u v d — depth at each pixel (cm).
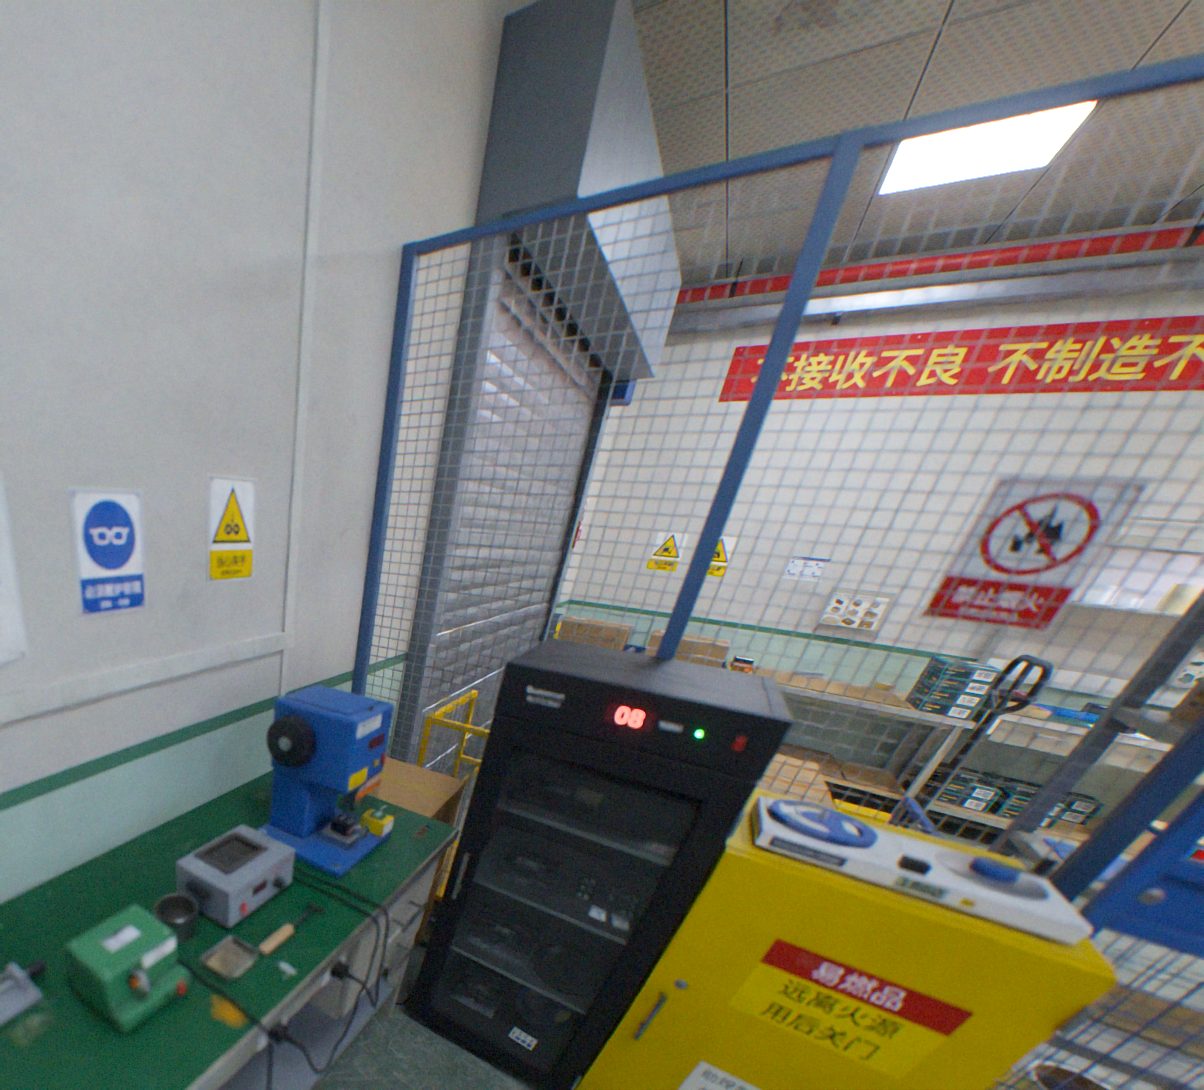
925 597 292.6
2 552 85.3
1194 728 74.5
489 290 151.6
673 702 94.6
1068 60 134.2
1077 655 257.7
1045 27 126.3
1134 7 116.2
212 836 134.3
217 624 129.8
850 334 273.4
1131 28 121.5
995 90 148.9
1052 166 174.8
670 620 121.8
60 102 65.9
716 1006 107.6
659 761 99.8
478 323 157.1
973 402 252.1
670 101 174.9
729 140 189.6
